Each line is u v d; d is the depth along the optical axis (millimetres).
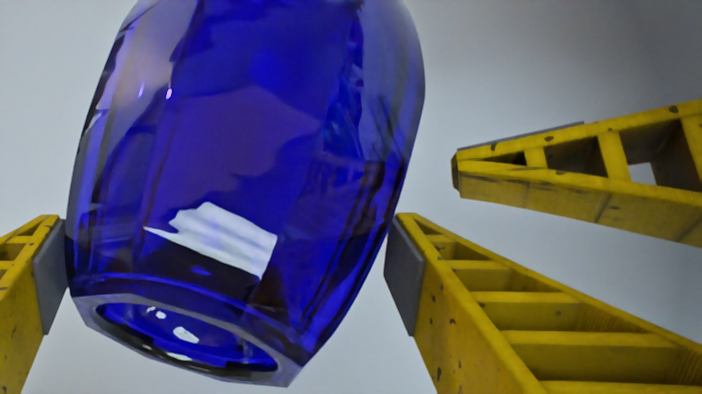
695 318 212
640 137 110
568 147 112
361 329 219
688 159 103
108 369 222
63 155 243
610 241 220
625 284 216
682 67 232
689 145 102
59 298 120
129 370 221
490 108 234
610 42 237
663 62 233
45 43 256
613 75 234
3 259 113
